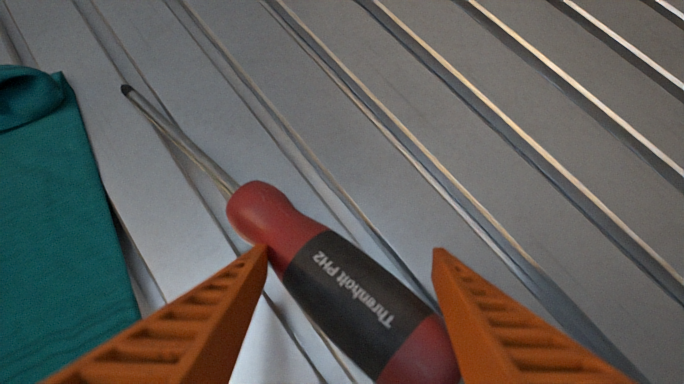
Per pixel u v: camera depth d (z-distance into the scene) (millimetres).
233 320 121
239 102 227
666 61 234
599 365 91
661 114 219
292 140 227
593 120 218
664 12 255
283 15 265
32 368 170
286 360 172
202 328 104
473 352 111
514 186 203
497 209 198
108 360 94
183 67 238
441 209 199
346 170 208
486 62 235
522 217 196
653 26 245
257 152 214
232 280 134
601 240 191
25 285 185
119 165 212
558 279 184
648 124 216
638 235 191
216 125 221
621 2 253
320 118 222
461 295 126
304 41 260
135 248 195
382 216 198
